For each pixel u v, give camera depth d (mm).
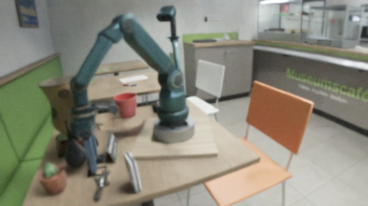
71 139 542
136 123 842
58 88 557
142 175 535
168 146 643
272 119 989
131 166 438
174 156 598
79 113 470
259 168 943
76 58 2449
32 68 1356
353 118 1948
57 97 573
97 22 2412
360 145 1730
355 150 1666
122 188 487
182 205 1277
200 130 735
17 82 1139
